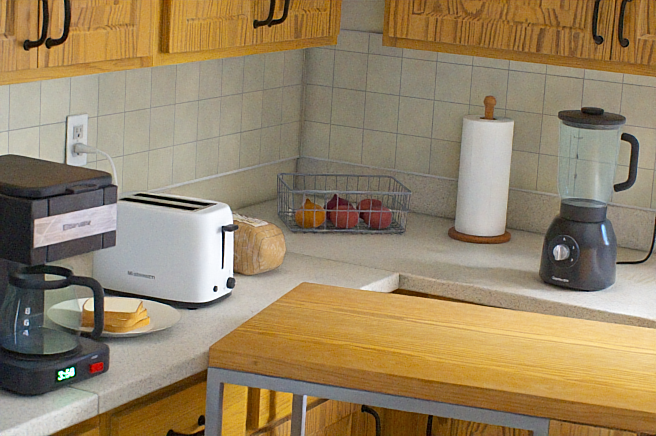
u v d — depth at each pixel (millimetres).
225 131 4010
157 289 3153
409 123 4186
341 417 3436
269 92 4169
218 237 3158
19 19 2770
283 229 3915
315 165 4331
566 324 2927
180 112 3821
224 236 3173
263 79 4132
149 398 2807
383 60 4196
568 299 3401
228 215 3198
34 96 3336
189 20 3234
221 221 3168
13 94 3276
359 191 3873
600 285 3474
